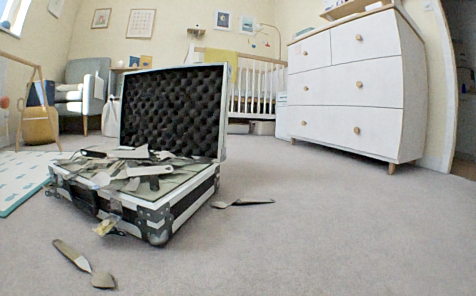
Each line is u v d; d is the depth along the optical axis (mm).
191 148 626
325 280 220
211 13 2294
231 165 878
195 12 2222
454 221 249
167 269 245
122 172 348
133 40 2038
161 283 214
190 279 231
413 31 649
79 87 1562
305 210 461
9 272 97
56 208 332
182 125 635
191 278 233
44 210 304
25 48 870
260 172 789
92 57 1890
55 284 139
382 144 755
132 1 1901
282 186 635
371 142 820
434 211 338
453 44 1106
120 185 337
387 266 212
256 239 344
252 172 786
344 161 1027
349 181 677
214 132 599
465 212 258
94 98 1527
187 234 348
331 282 213
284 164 932
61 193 390
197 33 2293
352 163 979
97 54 1907
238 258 287
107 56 1962
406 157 714
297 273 245
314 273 240
